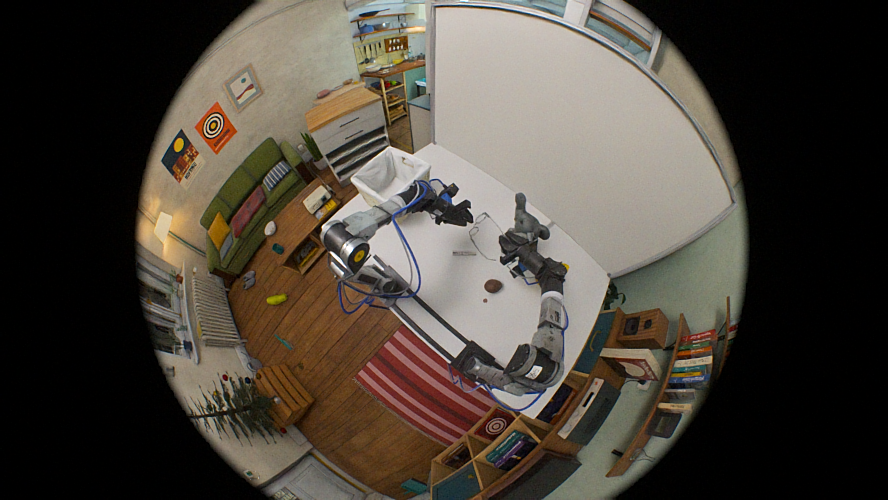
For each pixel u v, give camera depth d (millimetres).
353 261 313
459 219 620
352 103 1302
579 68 276
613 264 698
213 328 748
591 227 697
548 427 699
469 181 956
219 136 745
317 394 1101
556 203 780
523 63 391
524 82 456
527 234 623
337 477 579
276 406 687
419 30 1704
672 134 159
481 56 456
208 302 880
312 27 678
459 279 747
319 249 1590
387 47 1668
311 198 1326
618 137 351
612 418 399
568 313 687
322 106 1348
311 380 1154
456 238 819
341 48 1263
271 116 1278
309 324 1382
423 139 1735
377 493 545
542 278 431
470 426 1074
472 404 1171
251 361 995
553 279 388
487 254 793
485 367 410
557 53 282
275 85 1005
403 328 1434
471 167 1001
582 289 731
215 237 1084
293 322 1368
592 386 529
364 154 1851
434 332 661
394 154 770
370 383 1217
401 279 713
